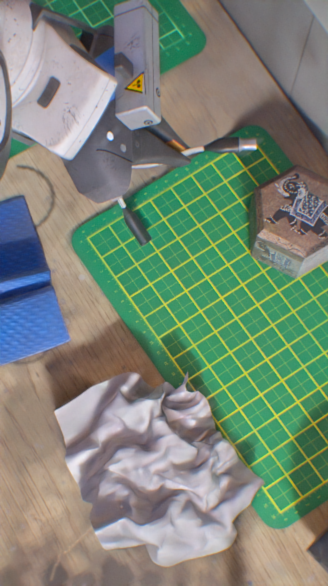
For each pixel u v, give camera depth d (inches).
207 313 40.94
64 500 38.94
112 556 38.29
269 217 39.70
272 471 39.05
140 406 37.87
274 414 39.70
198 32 44.76
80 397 38.68
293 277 41.26
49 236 42.13
